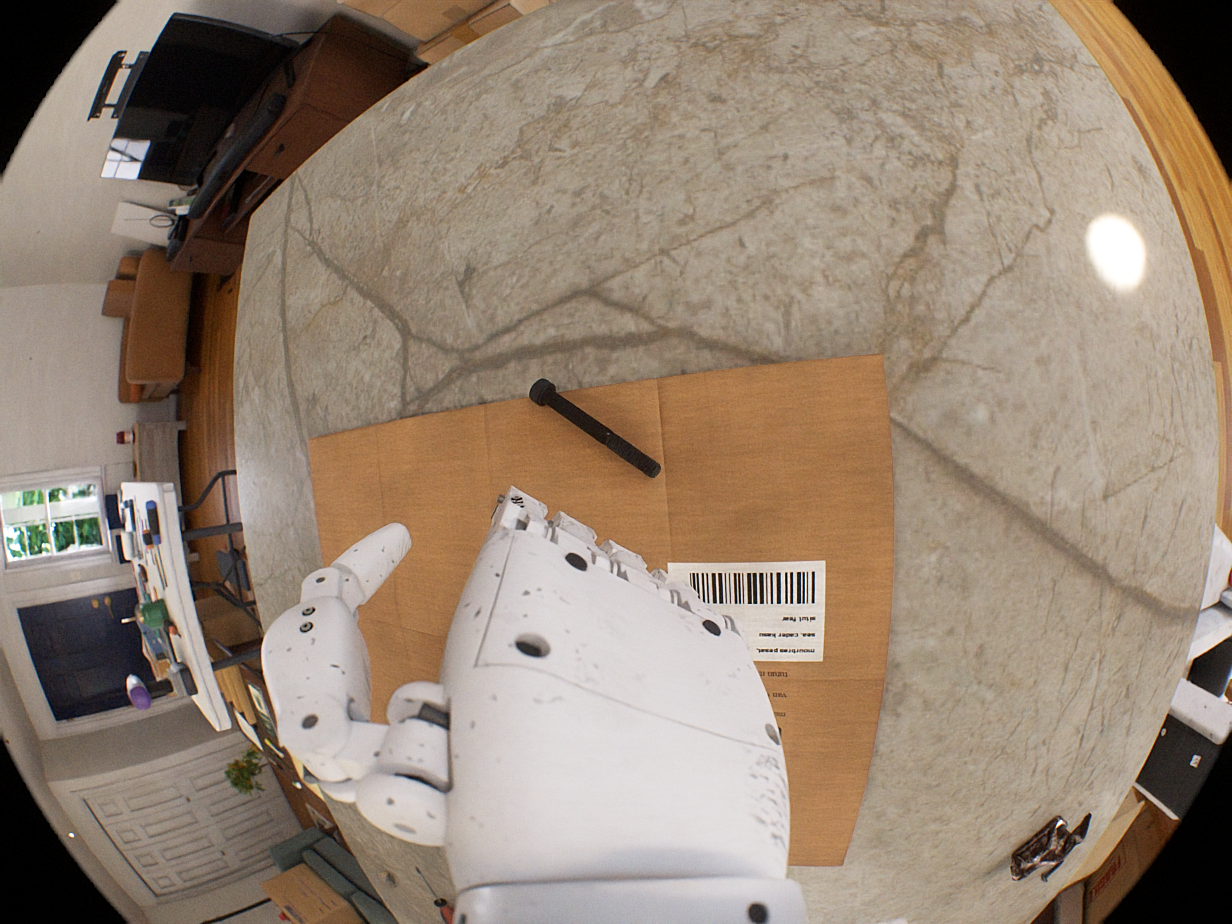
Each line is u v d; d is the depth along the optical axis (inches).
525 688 2.72
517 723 2.49
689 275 8.93
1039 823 5.37
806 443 8.09
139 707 21.90
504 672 2.81
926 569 7.36
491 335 11.00
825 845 7.95
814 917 8.05
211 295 86.58
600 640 3.51
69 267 50.79
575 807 2.11
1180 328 3.93
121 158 28.03
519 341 10.66
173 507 28.91
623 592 4.45
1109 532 5.45
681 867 2.01
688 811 2.41
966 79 5.72
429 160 11.81
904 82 6.46
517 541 4.30
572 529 6.36
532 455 10.49
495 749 2.33
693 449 8.98
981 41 5.14
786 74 7.56
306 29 34.21
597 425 9.41
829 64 7.11
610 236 9.57
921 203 6.85
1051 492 6.16
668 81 8.69
